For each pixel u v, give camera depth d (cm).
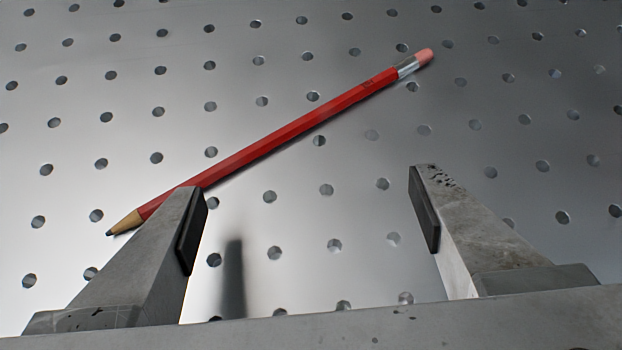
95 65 21.4
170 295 11.7
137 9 23.0
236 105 20.4
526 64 21.6
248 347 6.9
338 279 16.9
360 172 18.9
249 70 21.3
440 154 19.3
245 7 23.1
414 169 14.6
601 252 17.4
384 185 19.4
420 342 6.7
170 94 20.6
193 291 16.6
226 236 17.6
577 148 19.5
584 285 8.8
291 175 18.8
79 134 19.6
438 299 16.6
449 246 11.3
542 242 17.6
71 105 20.3
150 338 7.2
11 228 17.7
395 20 22.8
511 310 7.0
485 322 6.9
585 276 9.0
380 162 19.1
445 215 12.0
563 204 18.3
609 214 18.1
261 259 17.2
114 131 19.7
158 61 21.5
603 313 6.8
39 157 19.1
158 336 7.3
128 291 10.5
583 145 19.6
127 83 20.9
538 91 20.9
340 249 18.3
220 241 17.5
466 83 21.1
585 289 7.2
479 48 22.0
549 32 22.5
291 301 16.5
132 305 9.6
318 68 21.4
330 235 17.7
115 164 19.0
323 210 18.1
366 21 22.7
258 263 17.1
